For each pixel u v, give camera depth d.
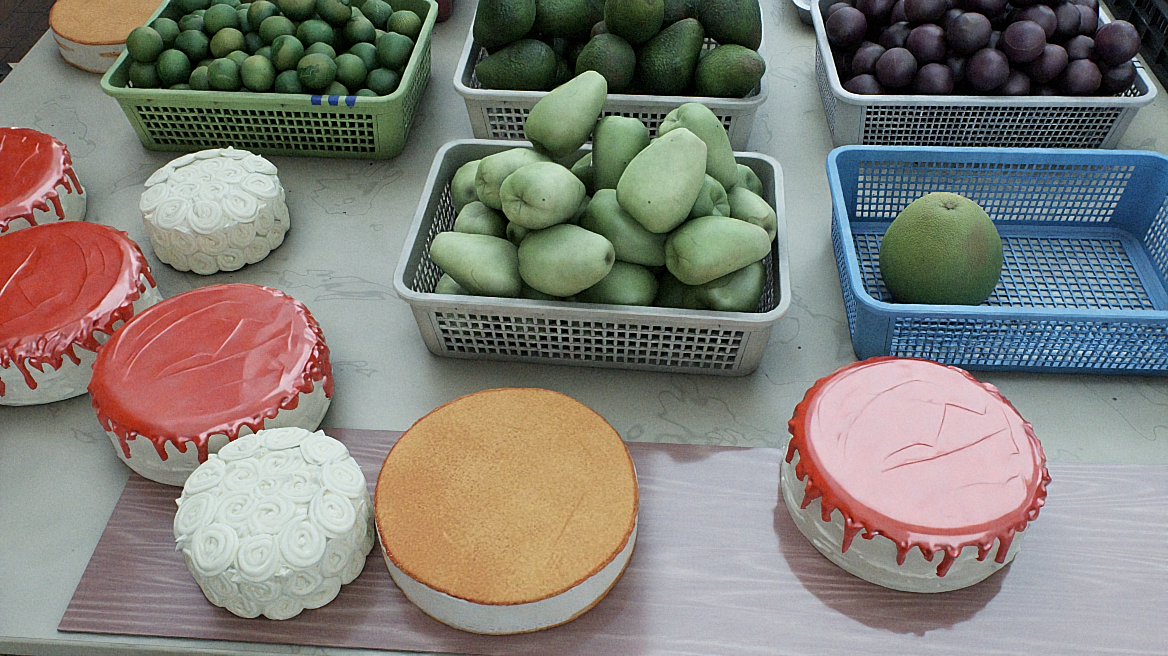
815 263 1.320
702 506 1.047
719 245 1.065
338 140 1.488
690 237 1.070
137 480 1.080
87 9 1.719
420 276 1.204
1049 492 1.054
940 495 0.949
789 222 1.381
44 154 1.369
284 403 1.058
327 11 1.501
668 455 1.095
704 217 1.095
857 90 1.420
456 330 1.178
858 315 1.151
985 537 0.923
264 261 1.338
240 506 0.950
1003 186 1.432
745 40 1.421
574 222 1.180
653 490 1.062
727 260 1.069
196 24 1.516
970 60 1.388
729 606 0.965
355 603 0.972
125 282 1.186
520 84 1.448
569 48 1.531
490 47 1.527
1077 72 1.377
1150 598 0.965
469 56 1.489
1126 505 1.041
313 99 1.407
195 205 1.275
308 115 1.463
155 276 1.319
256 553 0.915
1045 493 0.962
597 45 1.394
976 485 0.956
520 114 1.445
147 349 1.102
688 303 1.135
